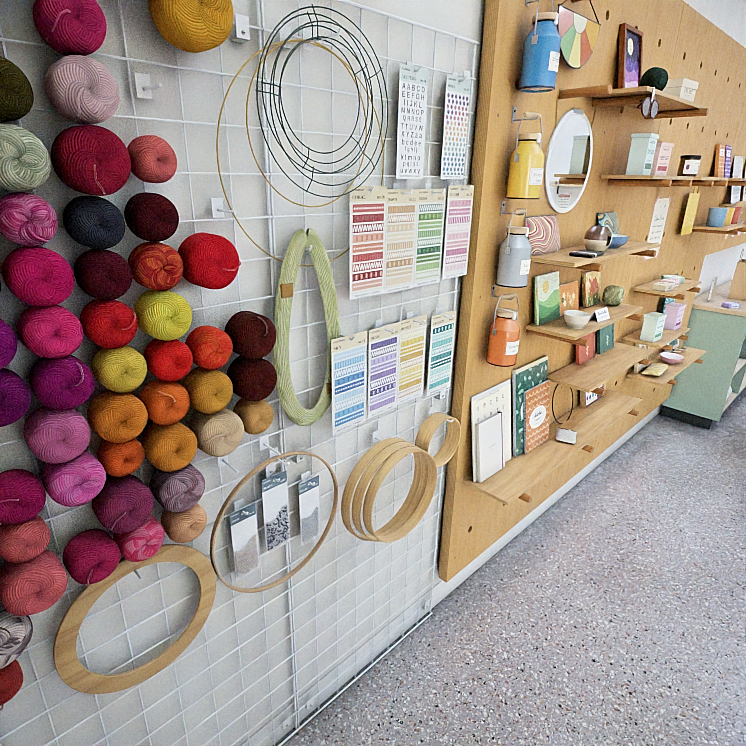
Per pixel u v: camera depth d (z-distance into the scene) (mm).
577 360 2025
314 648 1467
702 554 2216
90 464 781
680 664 1711
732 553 2225
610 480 2747
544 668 1689
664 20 1824
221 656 1213
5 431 766
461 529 1793
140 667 1007
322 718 1522
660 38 1842
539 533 2329
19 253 655
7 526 750
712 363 3205
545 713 1547
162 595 1029
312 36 871
